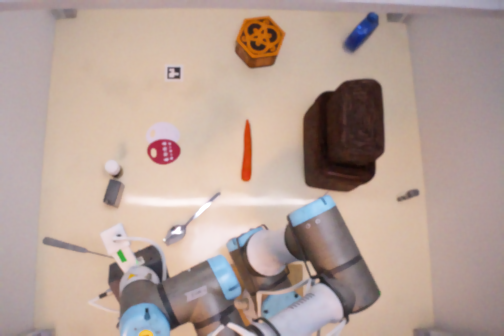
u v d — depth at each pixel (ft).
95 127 3.325
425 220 3.193
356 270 1.744
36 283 3.115
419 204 3.215
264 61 3.328
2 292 2.568
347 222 3.192
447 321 2.882
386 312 3.073
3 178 2.589
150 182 3.247
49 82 3.384
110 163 3.027
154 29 3.474
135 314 1.465
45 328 3.057
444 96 2.944
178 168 3.266
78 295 3.100
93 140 3.307
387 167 3.266
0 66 2.508
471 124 2.636
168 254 3.153
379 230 3.180
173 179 3.251
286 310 1.698
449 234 2.888
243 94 3.371
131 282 1.748
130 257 1.860
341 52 3.438
